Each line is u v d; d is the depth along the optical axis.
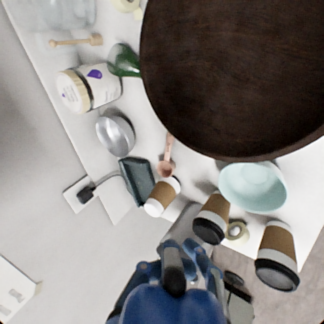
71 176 0.457
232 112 0.257
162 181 0.425
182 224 0.389
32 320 0.424
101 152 0.513
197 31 0.227
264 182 0.302
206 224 0.302
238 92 0.245
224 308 0.141
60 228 0.452
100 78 0.331
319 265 1.399
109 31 0.329
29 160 0.370
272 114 0.219
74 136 0.435
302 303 1.763
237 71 0.233
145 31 0.218
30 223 0.390
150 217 0.821
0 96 0.316
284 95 0.205
